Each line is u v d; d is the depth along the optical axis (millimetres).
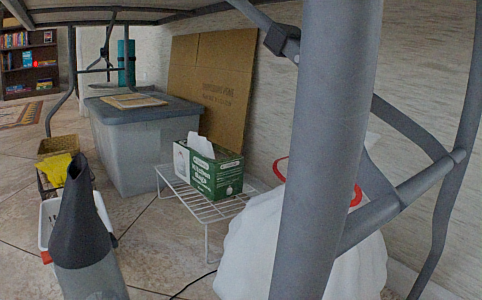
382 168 628
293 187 92
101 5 875
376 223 132
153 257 723
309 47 75
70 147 1283
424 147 252
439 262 531
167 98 1258
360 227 124
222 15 1025
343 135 79
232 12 971
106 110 981
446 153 233
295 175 90
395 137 586
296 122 87
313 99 79
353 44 69
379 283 425
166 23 1347
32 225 776
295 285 103
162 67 1608
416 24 483
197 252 760
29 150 1408
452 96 461
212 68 1097
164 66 1580
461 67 431
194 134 828
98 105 1074
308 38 75
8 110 2507
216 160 738
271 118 919
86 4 824
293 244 98
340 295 395
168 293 610
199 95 1197
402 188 160
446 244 515
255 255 434
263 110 944
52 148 1230
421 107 521
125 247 748
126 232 814
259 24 306
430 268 460
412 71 519
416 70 511
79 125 1949
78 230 274
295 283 102
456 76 444
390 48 547
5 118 2150
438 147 239
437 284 536
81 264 276
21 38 3031
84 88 2099
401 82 546
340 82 73
